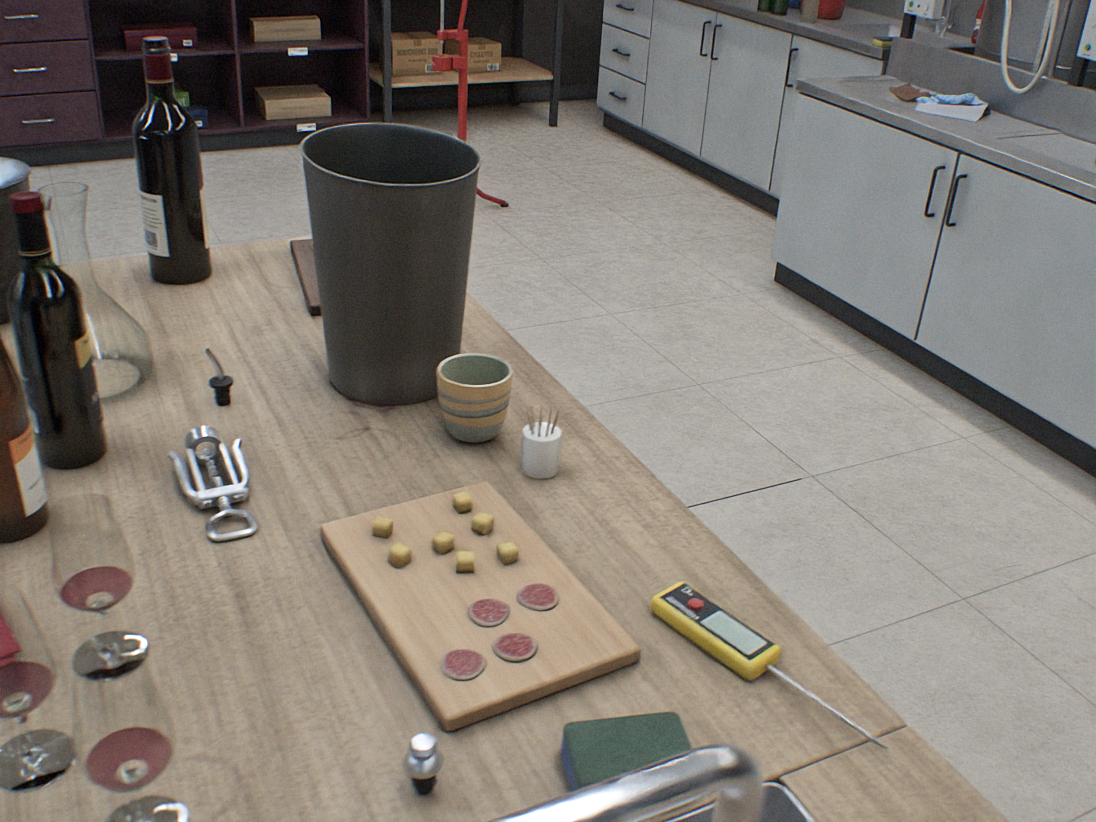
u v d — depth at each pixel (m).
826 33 4.435
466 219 1.217
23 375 1.104
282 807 0.778
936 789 0.824
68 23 4.922
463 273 1.267
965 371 3.456
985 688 2.295
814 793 0.816
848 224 3.809
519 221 4.815
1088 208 2.909
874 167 3.638
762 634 0.978
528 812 0.433
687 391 3.447
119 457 1.181
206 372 1.369
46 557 1.018
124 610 0.958
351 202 1.159
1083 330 2.996
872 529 2.812
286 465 1.186
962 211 3.322
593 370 3.543
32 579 0.988
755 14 4.832
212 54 5.317
